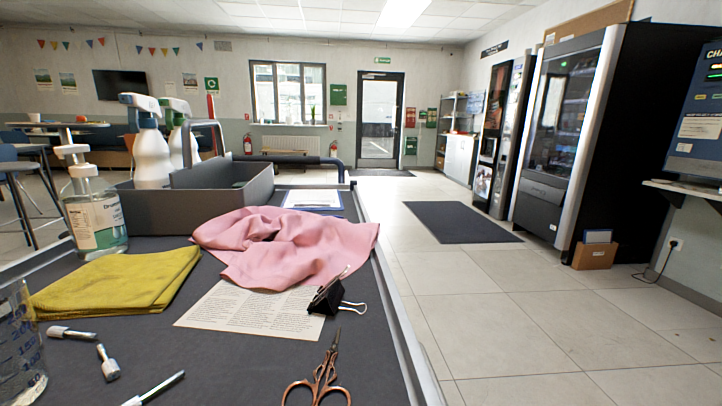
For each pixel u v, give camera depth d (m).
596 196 2.264
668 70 2.027
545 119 2.774
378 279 0.433
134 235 0.552
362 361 0.284
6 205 3.575
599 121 2.087
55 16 4.932
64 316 0.332
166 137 5.079
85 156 5.656
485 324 1.707
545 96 2.710
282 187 0.931
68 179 4.994
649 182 1.913
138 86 5.707
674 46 1.982
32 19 5.120
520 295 2.001
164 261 0.443
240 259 0.437
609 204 2.296
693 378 1.379
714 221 1.859
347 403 0.238
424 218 3.480
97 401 0.238
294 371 0.271
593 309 1.871
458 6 4.030
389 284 0.383
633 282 2.204
